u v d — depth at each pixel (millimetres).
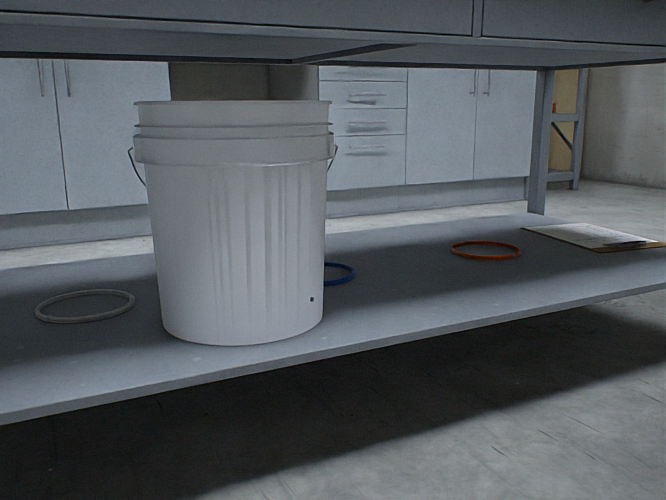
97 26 675
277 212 874
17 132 2363
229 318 896
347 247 1522
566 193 3908
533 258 1405
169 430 1095
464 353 1424
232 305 891
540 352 1427
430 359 1392
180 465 989
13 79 2320
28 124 2374
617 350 1436
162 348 899
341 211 3141
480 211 3279
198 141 830
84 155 2486
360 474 962
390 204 3265
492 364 1363
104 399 764
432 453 1018
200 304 897
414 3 843
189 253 881
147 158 896
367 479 949
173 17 708
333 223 2974
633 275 1263
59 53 1278
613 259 1392
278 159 855
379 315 1034
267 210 866
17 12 650
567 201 3593
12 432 1091
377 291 1165
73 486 936
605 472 964
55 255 2372
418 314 1037
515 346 1463
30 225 2509
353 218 3100
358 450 1028
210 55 1341
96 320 1017
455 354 1418
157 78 2550
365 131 3035
